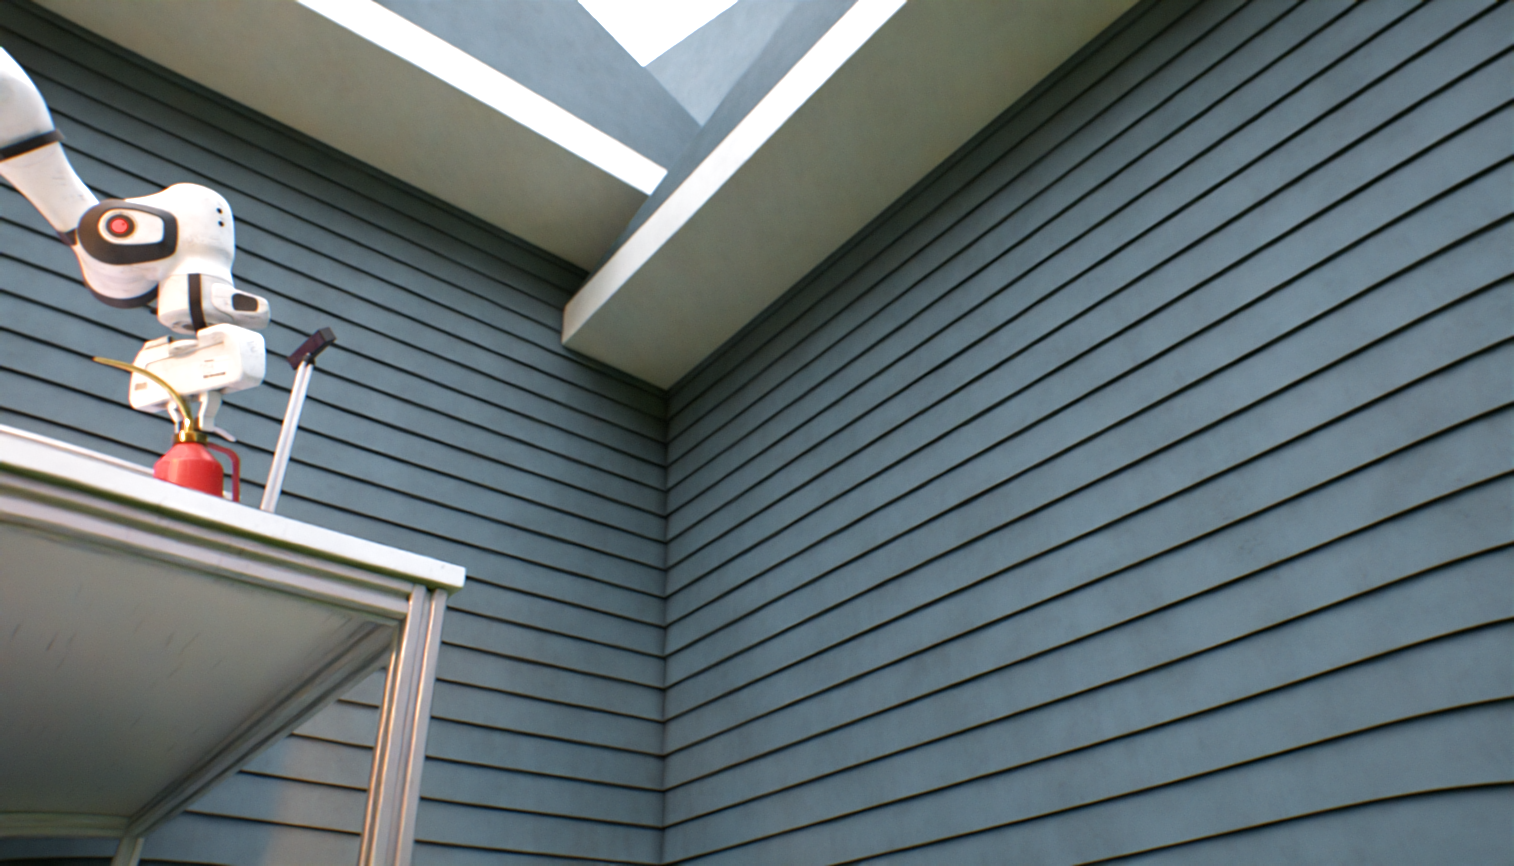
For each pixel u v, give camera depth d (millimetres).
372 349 2820
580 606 2889
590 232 3444
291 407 1664
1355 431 1585
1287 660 1549
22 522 692
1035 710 1904
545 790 2541
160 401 1160
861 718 2261
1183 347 1911
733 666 2710
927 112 2580
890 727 2179
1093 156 2276
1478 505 1404
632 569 3082
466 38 3050
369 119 2993
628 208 3355
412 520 2648
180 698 1130
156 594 883
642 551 3141
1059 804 1785
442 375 2942
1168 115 2129
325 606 836
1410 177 1645
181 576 853
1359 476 1558
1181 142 2077
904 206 2801
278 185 2870
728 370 3268
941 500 2284
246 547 789
